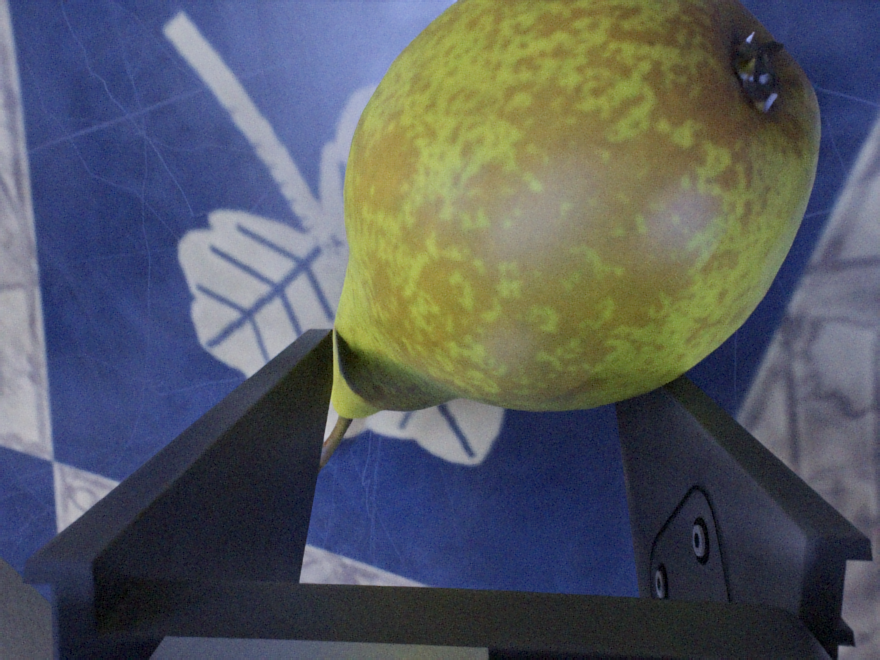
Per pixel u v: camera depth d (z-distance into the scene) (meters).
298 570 0.107
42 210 0.157
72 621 0.050
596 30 0.071
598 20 0.071
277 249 0.147
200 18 0.131
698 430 0.080
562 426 0.148
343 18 0.125
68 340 0.171
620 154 0.068
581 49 0.071
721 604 0.055
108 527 0.054
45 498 0.197
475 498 0.161
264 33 0.129
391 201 0.080
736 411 0.137
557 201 0.070
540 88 0.071
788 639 0.051
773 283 0.125
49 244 0.161
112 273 0.160
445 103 0.076
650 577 0.099
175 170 0.145
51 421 0.184
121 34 0.136
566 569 0.163
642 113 0.068
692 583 0.081
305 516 0.111
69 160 0.151
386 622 0.052
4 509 0.203
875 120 0.111
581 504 0.154
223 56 0.133
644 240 0.070
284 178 0.140
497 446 0.154
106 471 0.187
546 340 0.076
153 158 0.145
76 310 0.167
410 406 0.124
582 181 0.069
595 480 0.151
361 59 0.127
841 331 0.126
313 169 0.138
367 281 0.090
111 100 0.142
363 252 0.088
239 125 0.138
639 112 0.068
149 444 0.179
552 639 0.050
